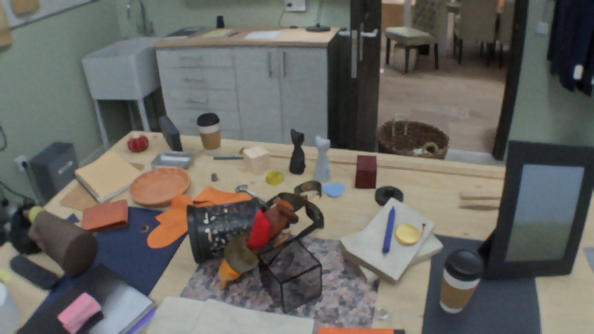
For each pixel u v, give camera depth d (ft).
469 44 19.530
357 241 2.305
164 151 3.694
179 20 9.328
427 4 14.514
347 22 8.374
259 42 7.550
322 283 2.225
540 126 8.283
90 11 8.549
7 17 6.154
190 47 8.045
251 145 3.724
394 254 2.244
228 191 3.079
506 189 1.975
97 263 2.369
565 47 6.212
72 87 8.494
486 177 3.097
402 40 14.282
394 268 2.166
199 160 3.516
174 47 8.137
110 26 9.458
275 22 8.789
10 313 1.797
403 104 12.111
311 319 1.998
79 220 2.766
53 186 7.384
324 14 8.408
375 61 7.686
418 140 8.703
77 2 8.011
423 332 1.883
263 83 8.075
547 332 1.750
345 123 9.696
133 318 1.890
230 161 3.480
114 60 8.120
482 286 2.114
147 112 11.118
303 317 2.017
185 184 3.117
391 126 8.565
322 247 2.488
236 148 3.684
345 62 8.883
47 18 7.195
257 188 3.103
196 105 8.781
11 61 6.468
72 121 8.681
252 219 2.281
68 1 7.706
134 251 2.484
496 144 8.997
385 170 3.266
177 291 2.192
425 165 3.261
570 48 5.983
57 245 2.084
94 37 8.932
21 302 2.006
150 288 2.200
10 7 6.172
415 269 2.290
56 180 7.389
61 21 7.649
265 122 8.552
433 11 14.182
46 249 2.166
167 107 9.050
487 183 3.036
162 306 2.059
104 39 9.336
